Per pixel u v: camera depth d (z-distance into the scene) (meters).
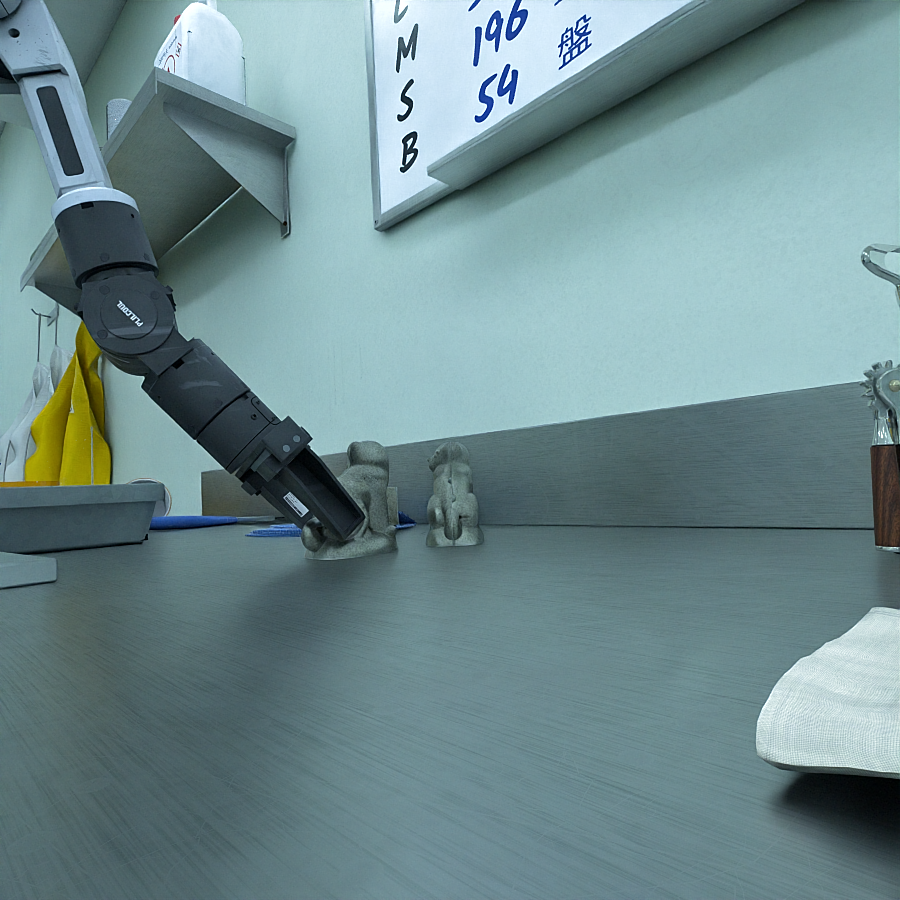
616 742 0.114
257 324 1.270
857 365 0.499
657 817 0.088
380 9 0.943
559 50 0.697
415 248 0.904
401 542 0.573
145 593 0.332
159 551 0.611
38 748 0.125
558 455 0.685
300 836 0.088
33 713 0.147
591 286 0.683
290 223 1.173
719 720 0.122
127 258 0.424
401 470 0.886
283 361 1.189
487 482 0.763
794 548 0.383
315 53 1.113
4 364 3.629
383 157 0.934
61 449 2.046
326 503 0.453
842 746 0.089
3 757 0.121
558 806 0.092
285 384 1.182
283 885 0.077
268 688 0.157
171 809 0.097
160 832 0.091
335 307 1.058
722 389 0.577
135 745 0.124
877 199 0.490
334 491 0.451
